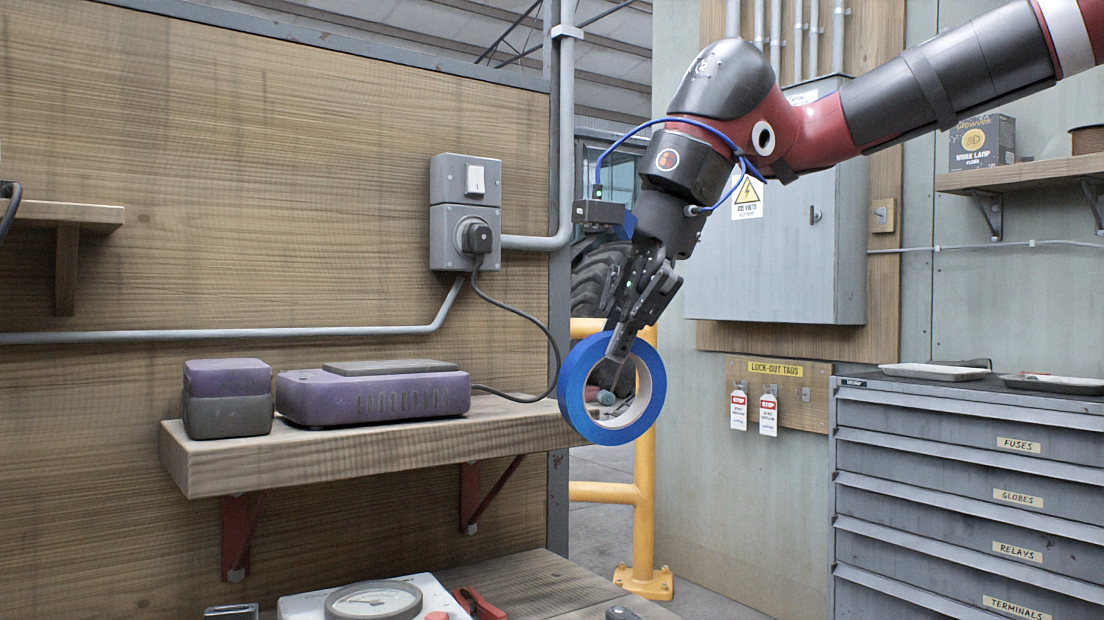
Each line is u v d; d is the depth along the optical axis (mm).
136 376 779
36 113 727
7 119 714
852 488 1833
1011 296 1970
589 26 12259
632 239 779
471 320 1006
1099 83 1810
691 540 2931
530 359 1063
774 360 2552
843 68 2352
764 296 2398
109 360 765
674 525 3009
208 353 818
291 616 675
